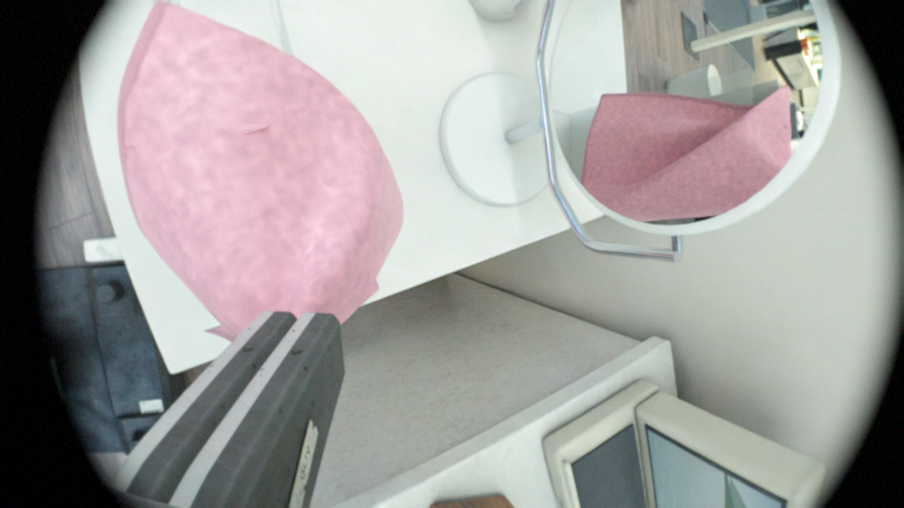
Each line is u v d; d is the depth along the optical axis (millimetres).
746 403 351
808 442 295
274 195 103
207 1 259
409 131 329
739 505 248
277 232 103
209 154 91
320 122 115
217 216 93
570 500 324
